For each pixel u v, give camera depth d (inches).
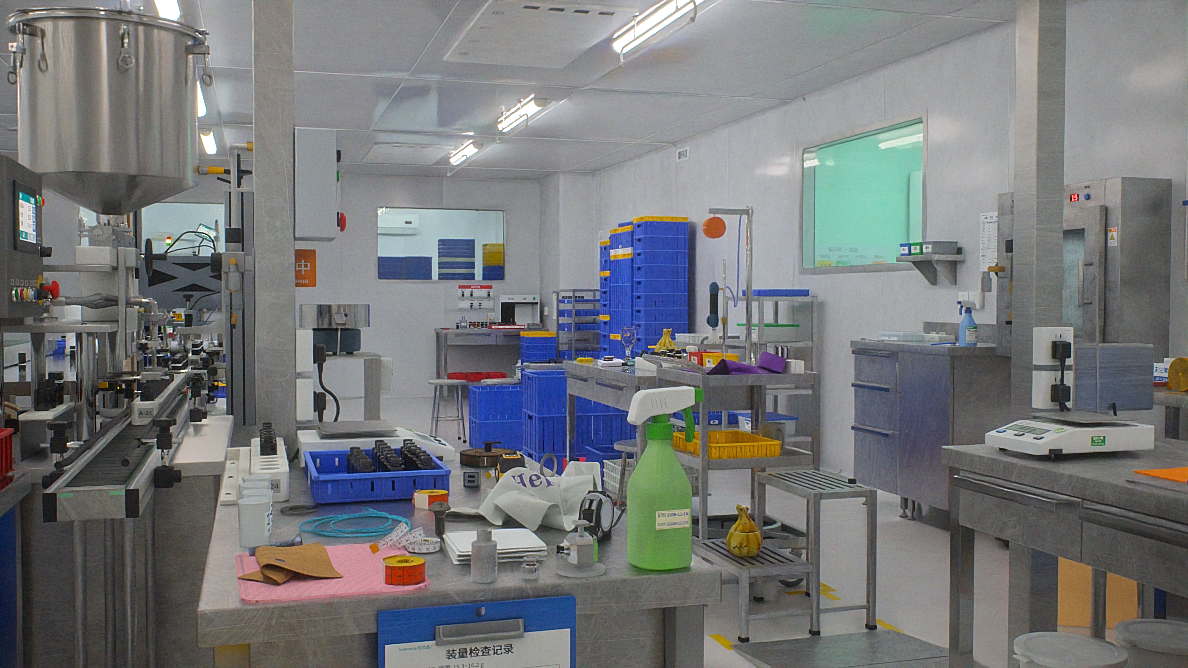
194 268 168.69
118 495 64.28
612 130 357.45
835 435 283.35
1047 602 102.23
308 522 64.00
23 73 99.79
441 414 422.19
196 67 106.95
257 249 88.28
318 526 62.88
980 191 225.84
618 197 450.98
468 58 246.74
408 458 76.47
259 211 88.24
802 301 299.83
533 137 373.29
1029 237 101.28
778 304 313.62
